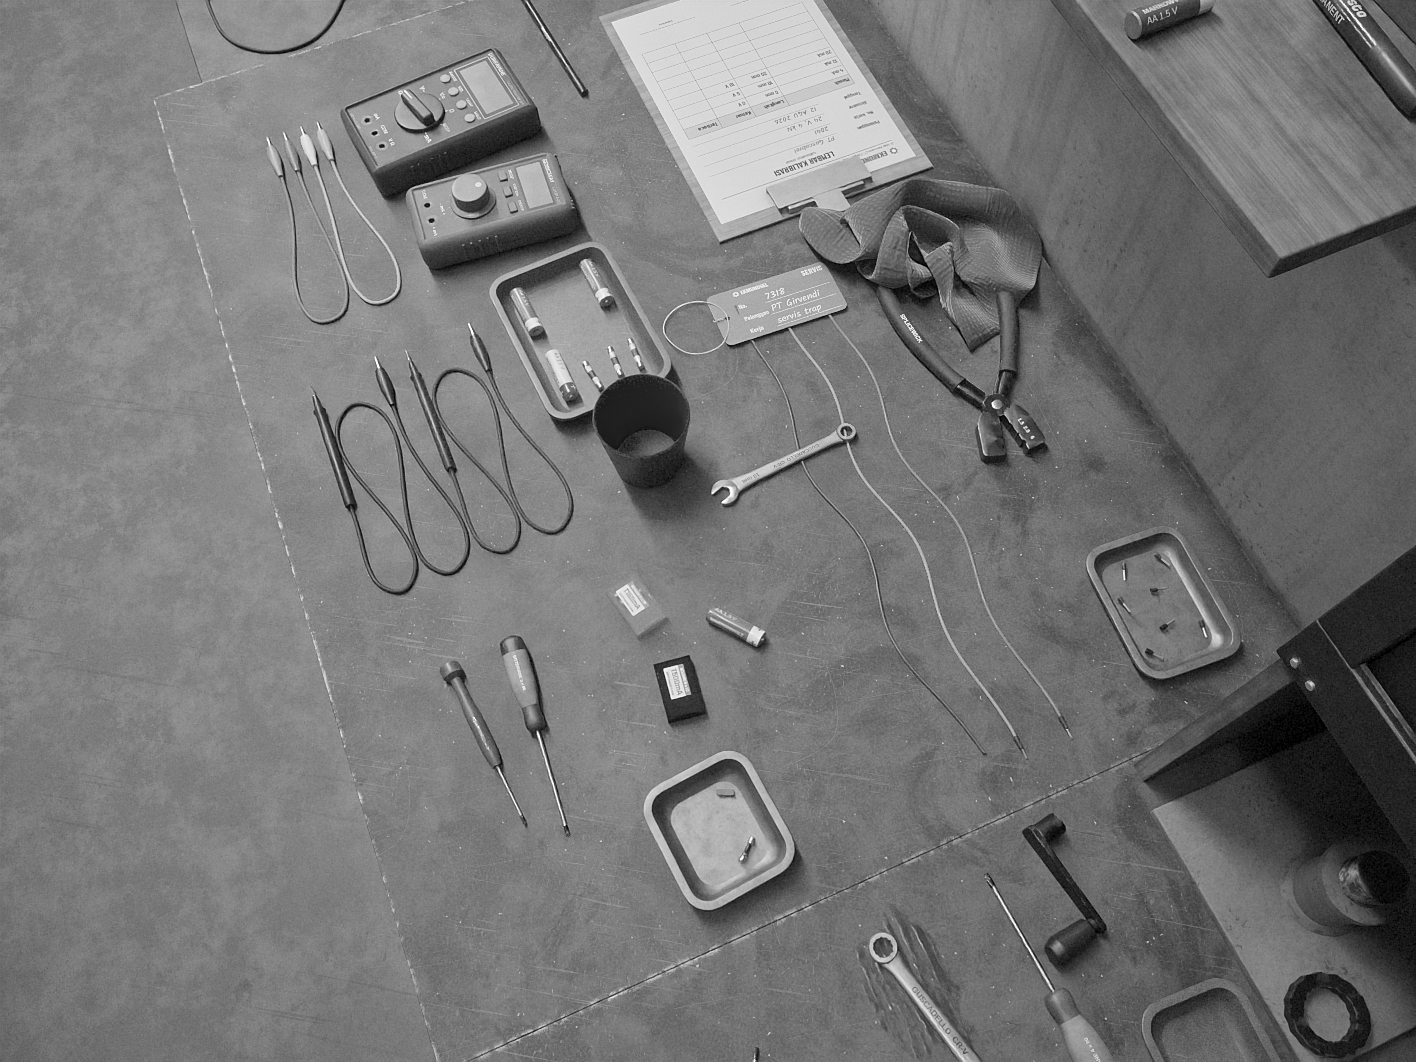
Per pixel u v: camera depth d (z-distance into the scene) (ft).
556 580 3.108
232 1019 5.184
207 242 3.613
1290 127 1.940
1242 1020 2.586
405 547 3.157
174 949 5.314
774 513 3.181
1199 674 2.965
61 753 5.713
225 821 5.557
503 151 3.749
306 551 3.157
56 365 6.684
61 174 7.292
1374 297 2.390
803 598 3.073
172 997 5.227
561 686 2.982
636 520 3.179
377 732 2.940
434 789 2.875
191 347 6.720
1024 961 2.682
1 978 5.274
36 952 5.319
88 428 6.501
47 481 6.362
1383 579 1.740
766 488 3.214
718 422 3.306
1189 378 3.110
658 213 3.630
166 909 5.390
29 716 5.796
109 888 5.435
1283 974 2.629
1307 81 1.982
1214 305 2.893
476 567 3.128
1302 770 2.824
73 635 5.976
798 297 3.474
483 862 2.798
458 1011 2.658
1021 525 3.152
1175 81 1.988
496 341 3.437
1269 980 2.625
